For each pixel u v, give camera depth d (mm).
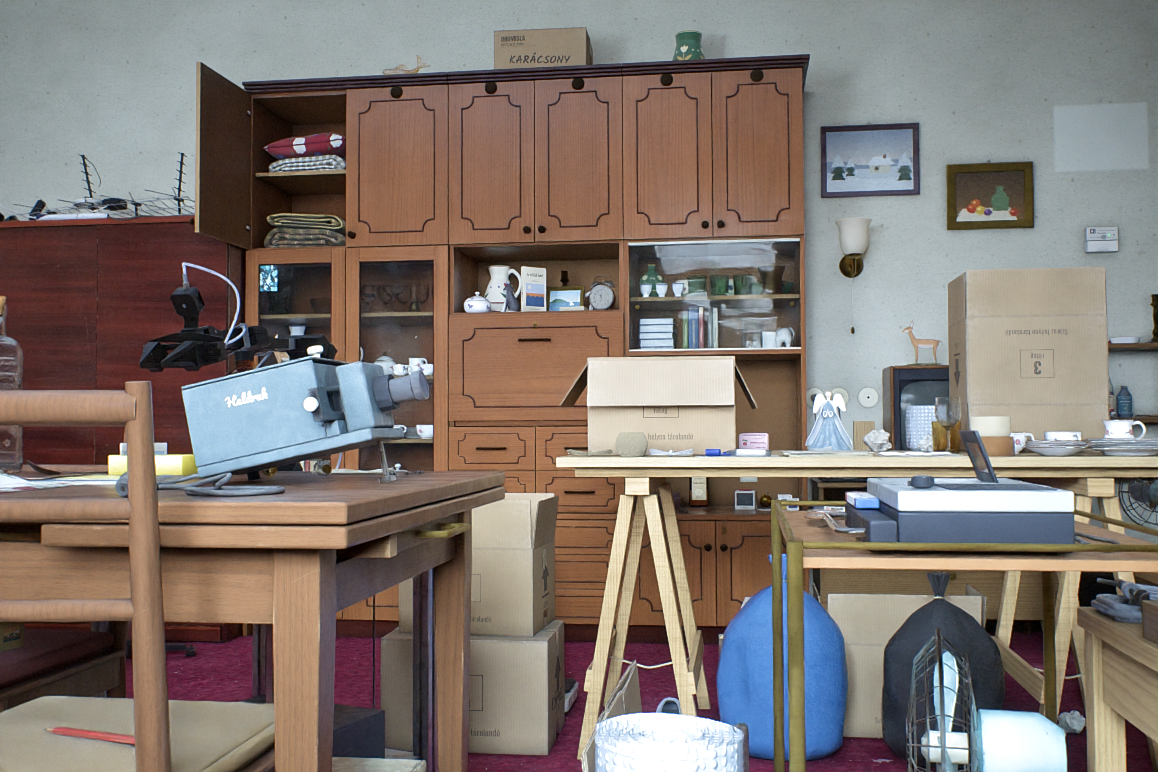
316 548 1186
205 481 1390
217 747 1277
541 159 4443
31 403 1082
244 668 3925
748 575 4252
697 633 3327
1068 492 1179
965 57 4675
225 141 4395
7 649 1829
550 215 4425
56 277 4541
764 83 4332
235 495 1286
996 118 4648
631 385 2935
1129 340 4407
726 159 4341
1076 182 4595
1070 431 3014
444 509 1566
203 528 1201
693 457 2765
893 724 2823
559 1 4920
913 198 4681
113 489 1447
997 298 3054
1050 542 1178
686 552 4287
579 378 3013
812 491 4622
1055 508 1179
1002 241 4625
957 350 3180
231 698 3491
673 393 2912
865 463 2708
